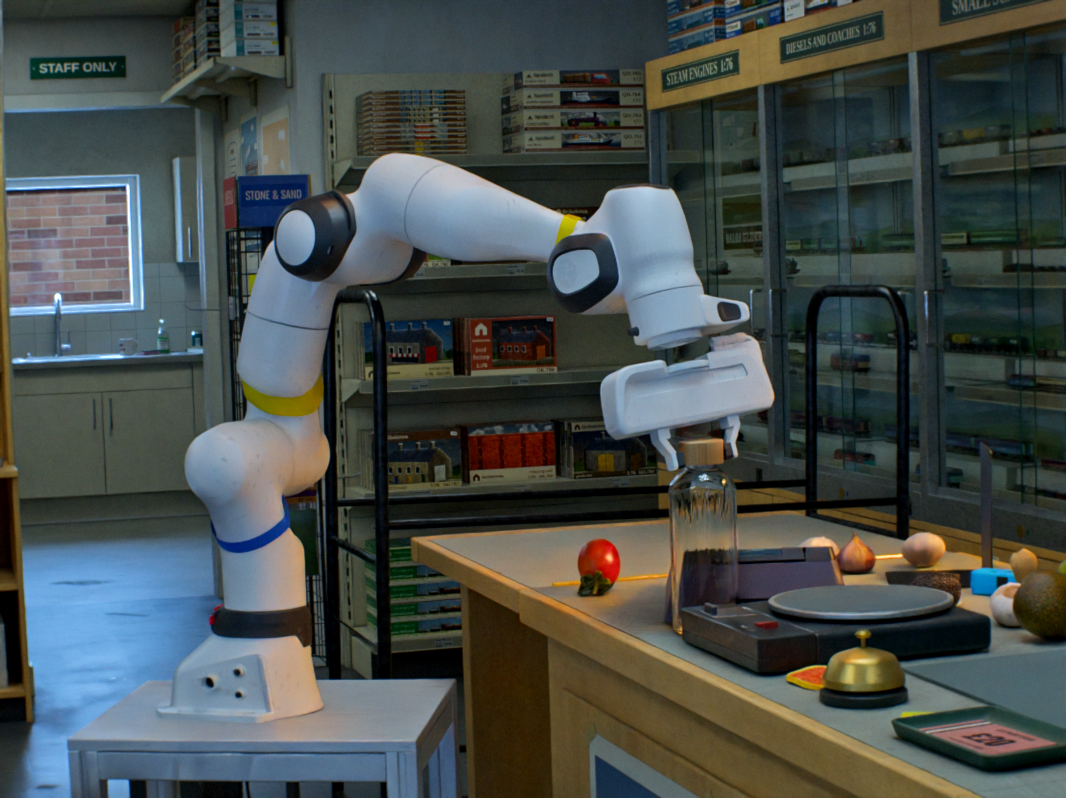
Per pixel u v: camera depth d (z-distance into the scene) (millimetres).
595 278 2384
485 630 3326
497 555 3085
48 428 11635
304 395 2757
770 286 5681
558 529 3366
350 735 2640
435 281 7208
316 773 2622
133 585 9250
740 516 3453
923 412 4851
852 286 4880
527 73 6972
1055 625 2207
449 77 7188
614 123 7064
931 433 4843
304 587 2803
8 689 6390
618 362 7413
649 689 2286
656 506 7479
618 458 7167
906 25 4824
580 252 2394
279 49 7400
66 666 7315
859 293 4840
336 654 4783
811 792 1970
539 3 7345
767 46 5605
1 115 6673
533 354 7063
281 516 2749
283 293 2708
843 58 5160
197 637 7867
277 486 2742
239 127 8310
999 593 2336
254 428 2737
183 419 11855
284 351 2719
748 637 2132
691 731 2272
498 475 7106
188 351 12036
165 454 11834
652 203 2361
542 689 3358
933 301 4829
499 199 2554
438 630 6938
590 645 2474
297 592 2782
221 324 8776
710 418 2366
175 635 7921
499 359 7027
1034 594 2210
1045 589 2208
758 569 2452
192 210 12081
